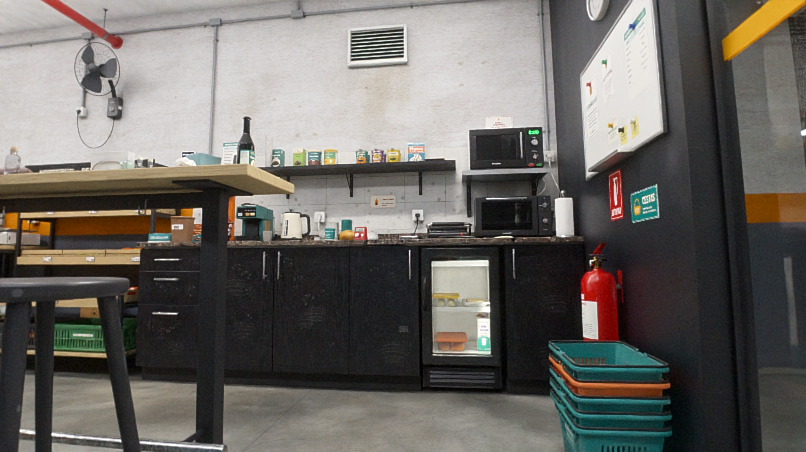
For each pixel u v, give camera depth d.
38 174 1.287
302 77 3.362
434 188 3.137
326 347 2.556
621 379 1.387
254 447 1.759
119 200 1.418
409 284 2.527
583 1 2.327
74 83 3.648
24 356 0.697
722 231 1.274
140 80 3.560
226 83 3.447
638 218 1.687
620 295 1.889
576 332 2.377
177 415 2.122
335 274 2.592
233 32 3.484
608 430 1.360
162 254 2.758
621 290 1.876
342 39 3.348
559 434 1.868
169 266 2.743
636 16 1.625
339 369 2.533
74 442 1.191
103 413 2.135
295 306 2.606
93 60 3.299
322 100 3.321
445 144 3.158
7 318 0.693
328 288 2.589
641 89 1.604
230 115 3.414
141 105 3.534
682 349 1.367
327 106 3.310
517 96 3.121
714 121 1.307
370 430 1.940
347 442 1.811
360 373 2.514
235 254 2.690
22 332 0.698
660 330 1.520
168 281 2.734
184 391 2.520
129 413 0.873
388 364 2.498
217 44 3.493
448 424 2.005
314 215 3.193
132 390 2.529
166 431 1.918
